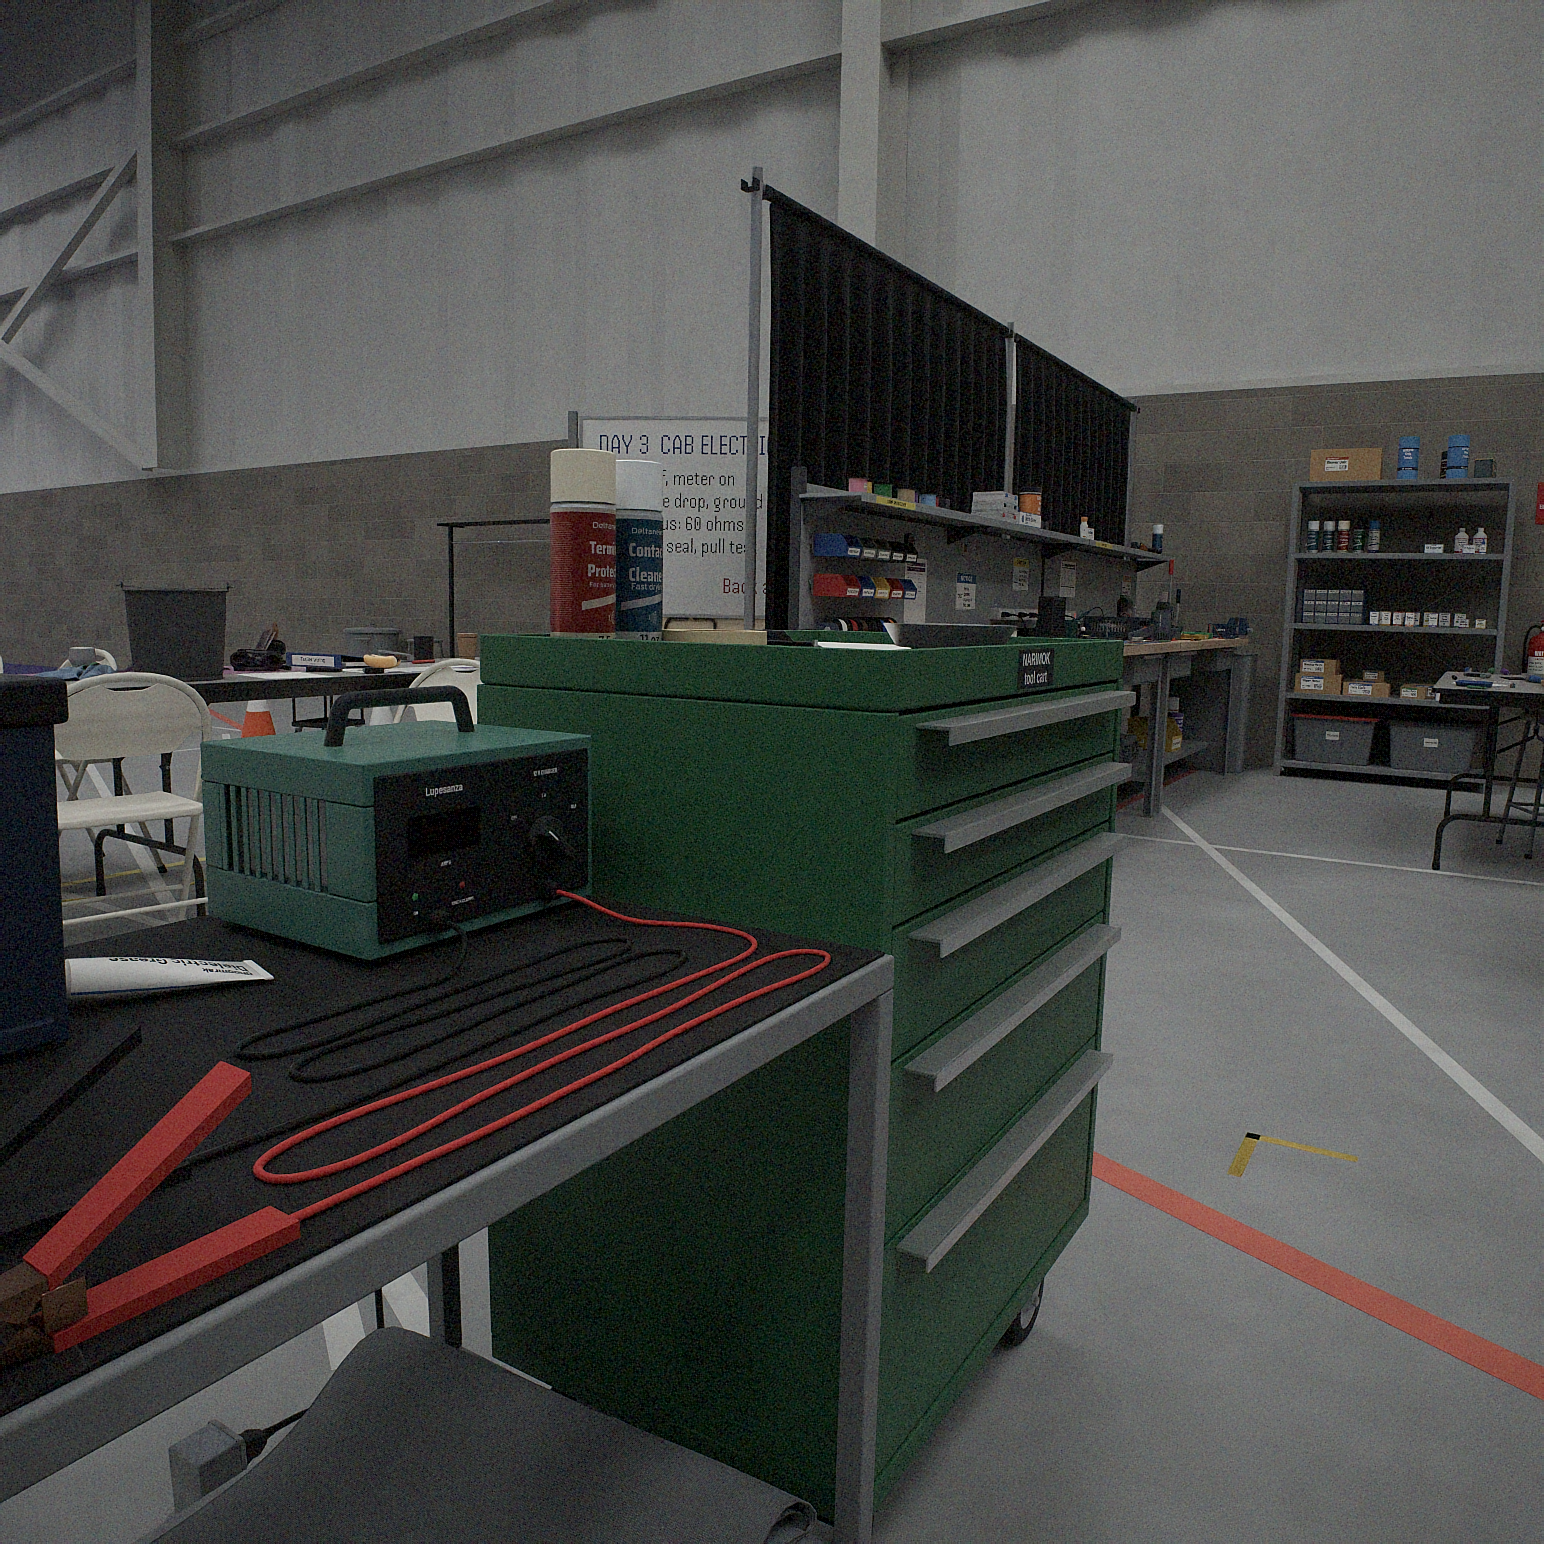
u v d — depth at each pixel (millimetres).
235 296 13259
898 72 8723
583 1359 1177
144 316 13479
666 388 10149
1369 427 7198
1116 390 8012
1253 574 7663
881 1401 1034
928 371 4953
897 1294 1042
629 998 776
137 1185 410
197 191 13479
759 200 3796
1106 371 8137
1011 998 1190
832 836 957
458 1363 1060
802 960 869
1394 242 7095
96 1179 496
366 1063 644
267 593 13276
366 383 12259
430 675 3790
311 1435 1022
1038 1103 1337
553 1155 574
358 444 12393
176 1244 461
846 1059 972
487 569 11366
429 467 11659
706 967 847
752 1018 743
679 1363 1107
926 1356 1119
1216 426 7688
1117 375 8117
